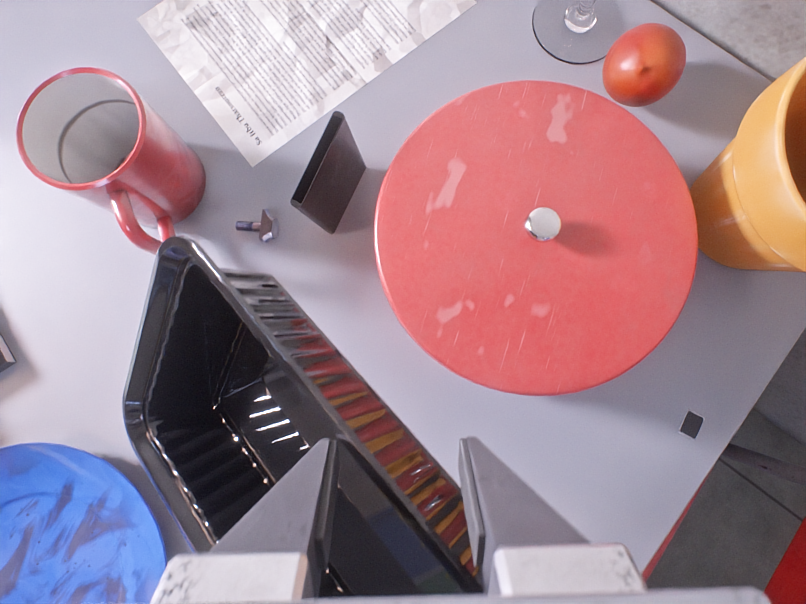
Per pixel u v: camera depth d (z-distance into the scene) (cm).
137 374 20.3
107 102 32.2
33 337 36.6
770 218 26.4
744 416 35.8
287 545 9.4
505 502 10.5
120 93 31.0
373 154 38.3
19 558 34.1
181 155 33.3
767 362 36.3
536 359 27.6
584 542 9.4
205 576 8.5
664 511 35.0
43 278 37.1
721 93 38.9
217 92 39.0
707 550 103.6
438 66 39.2
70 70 28.9
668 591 7.0
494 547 9.4
